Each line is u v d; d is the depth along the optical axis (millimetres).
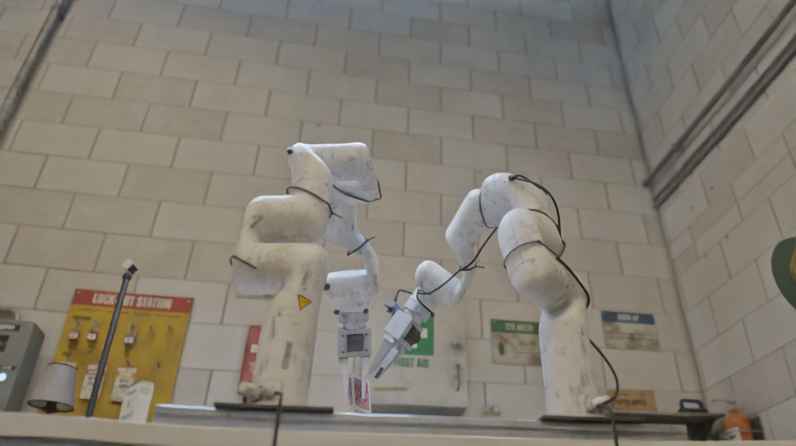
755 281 2786
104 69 3469
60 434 856
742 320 2848
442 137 3687
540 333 1191
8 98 3128
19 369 2392
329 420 958
